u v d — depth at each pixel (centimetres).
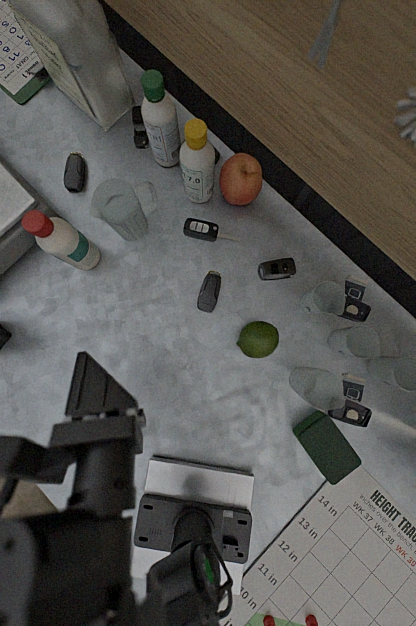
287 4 24.6
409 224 32.1
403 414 41.8
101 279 44.6
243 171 39.6
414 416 41.8
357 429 41.6
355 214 37.4
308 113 31.2
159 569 27.5
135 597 16.2
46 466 21.6
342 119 28.7
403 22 19.9
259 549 39.6
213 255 45.0
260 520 40.1
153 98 34.5
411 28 19.8
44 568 12.5
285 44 27.4
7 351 43.2
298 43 26.4
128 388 42.4
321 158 34.6
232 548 36.6
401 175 28.4
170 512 38.0
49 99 48.6
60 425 20.6
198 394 42.3
